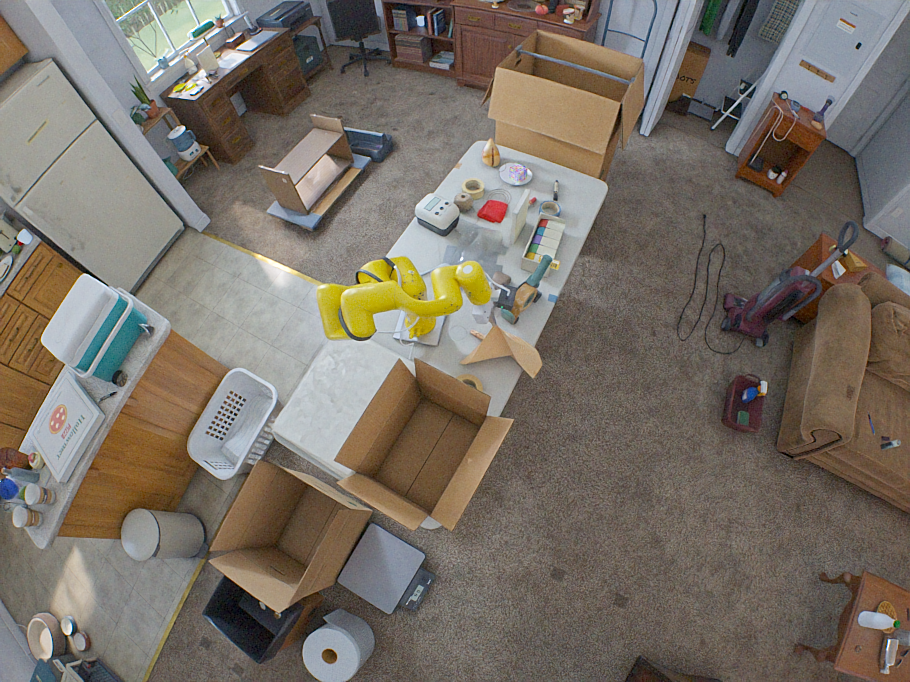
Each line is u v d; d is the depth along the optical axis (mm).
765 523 1965
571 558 1963
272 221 2833
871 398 1727
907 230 2509
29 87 1247
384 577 1902
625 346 2396
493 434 1185
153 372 1615
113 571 1900
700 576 1885
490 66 3064
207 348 2451
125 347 1419
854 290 1718
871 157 2868
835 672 1571
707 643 1742
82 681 1408
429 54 3477
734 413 2206
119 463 1567
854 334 1634
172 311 2571
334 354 1563
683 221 2754
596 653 1774
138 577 1898
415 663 1782
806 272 1757
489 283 1242
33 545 1918
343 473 1394
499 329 1415
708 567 1905
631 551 1961
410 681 1740
